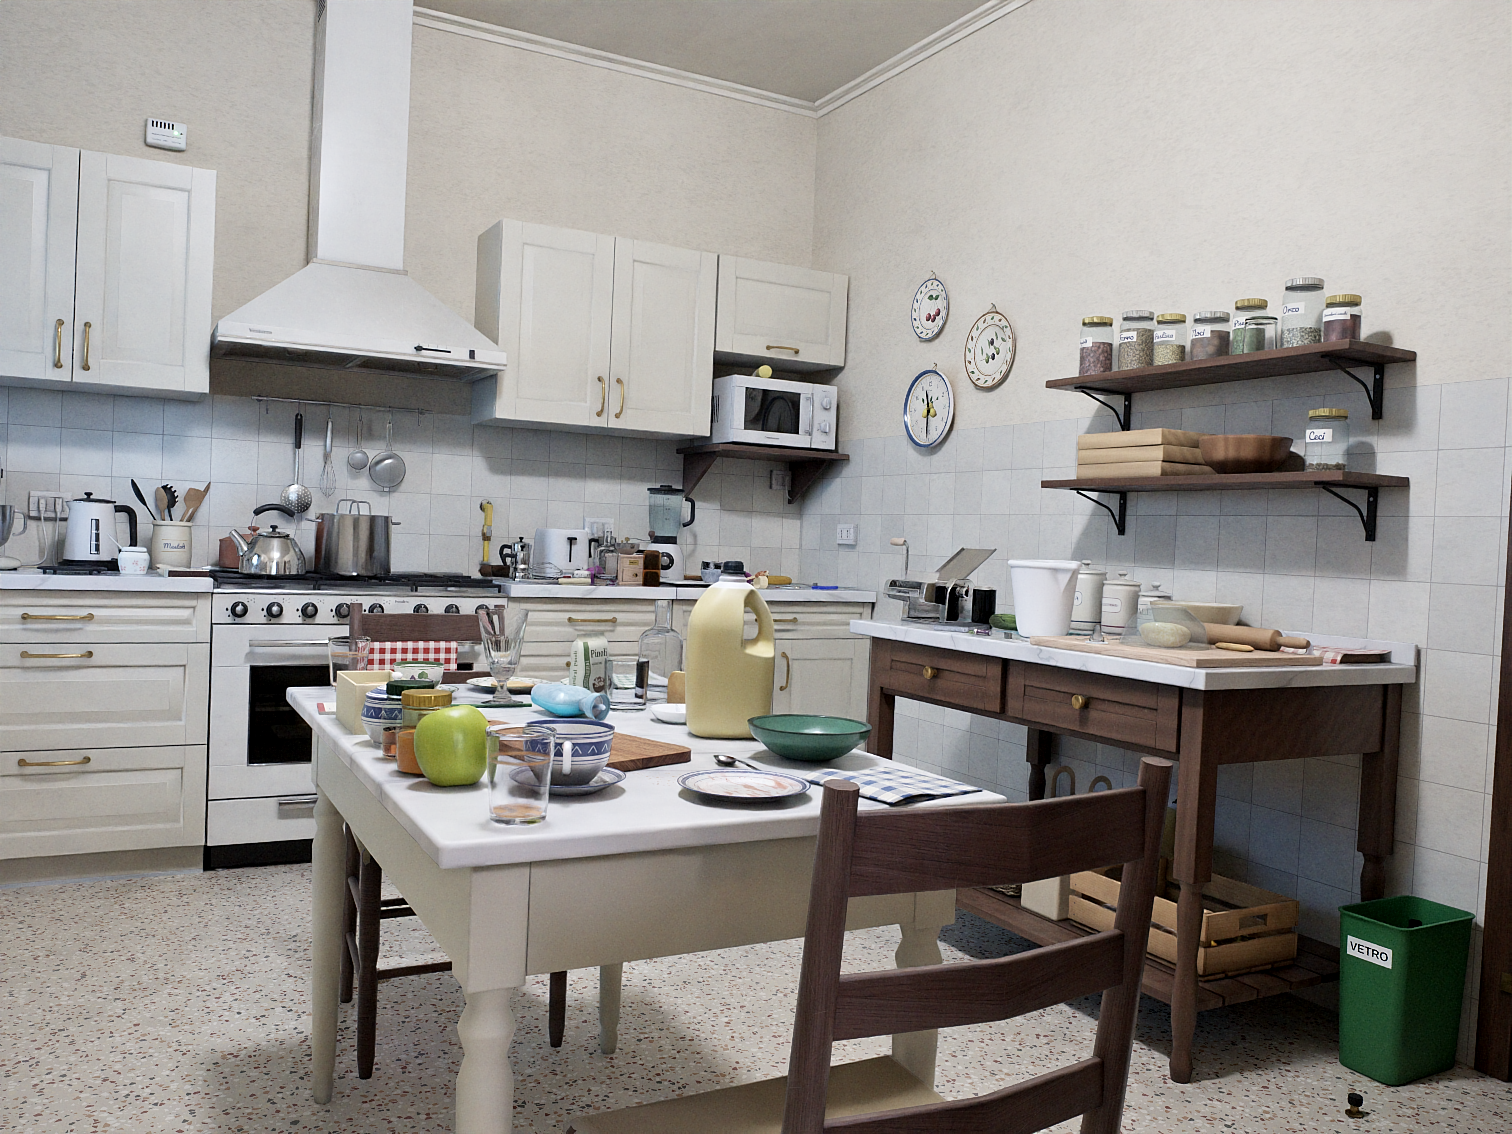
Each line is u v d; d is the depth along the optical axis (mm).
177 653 3494
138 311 3640
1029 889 3034
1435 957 2486
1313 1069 2534
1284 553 3029
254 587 3673
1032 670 2839
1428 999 2486
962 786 1546
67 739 3367
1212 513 3232
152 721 3476
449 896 1313
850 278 4865
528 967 1268
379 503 4329
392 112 4047
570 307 4296
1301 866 2961
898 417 4543
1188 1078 2442
